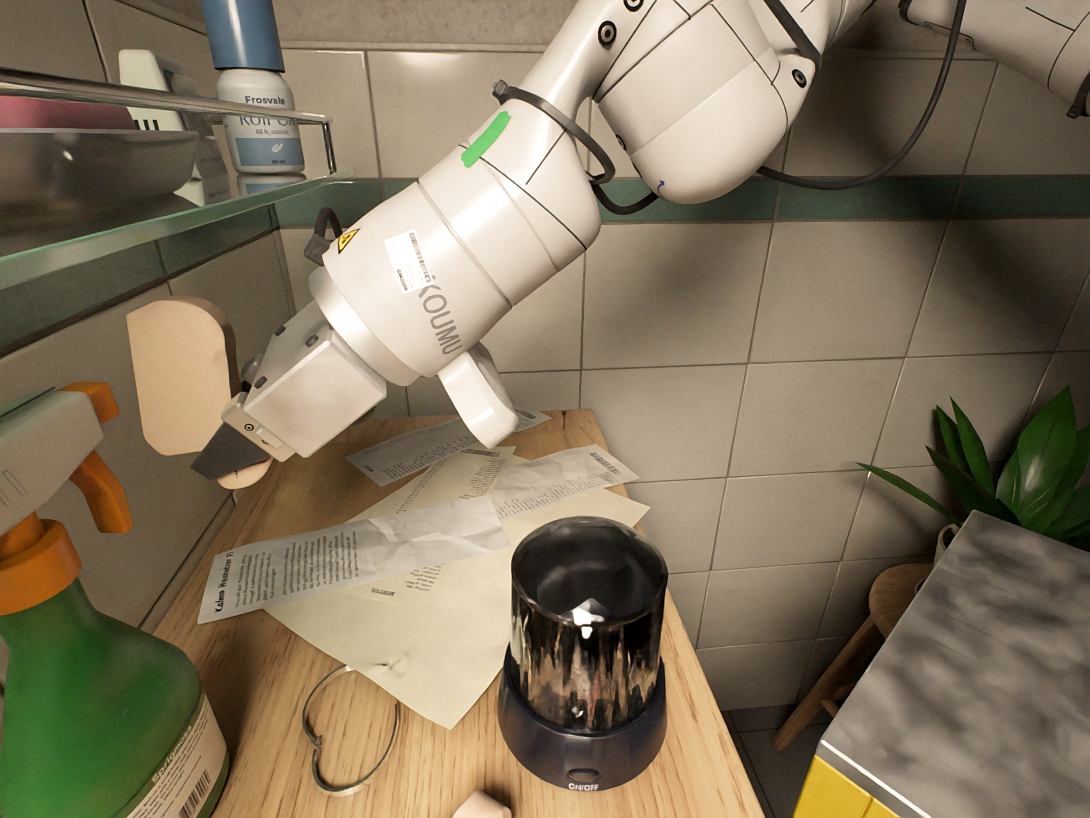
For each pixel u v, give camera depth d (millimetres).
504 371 792
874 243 763
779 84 221
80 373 336
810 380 851
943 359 859
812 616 1093
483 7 607
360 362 234
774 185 715
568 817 286
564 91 212
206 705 283
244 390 279
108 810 225
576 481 554
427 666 361
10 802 211
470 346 260
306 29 600
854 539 1011
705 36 208
